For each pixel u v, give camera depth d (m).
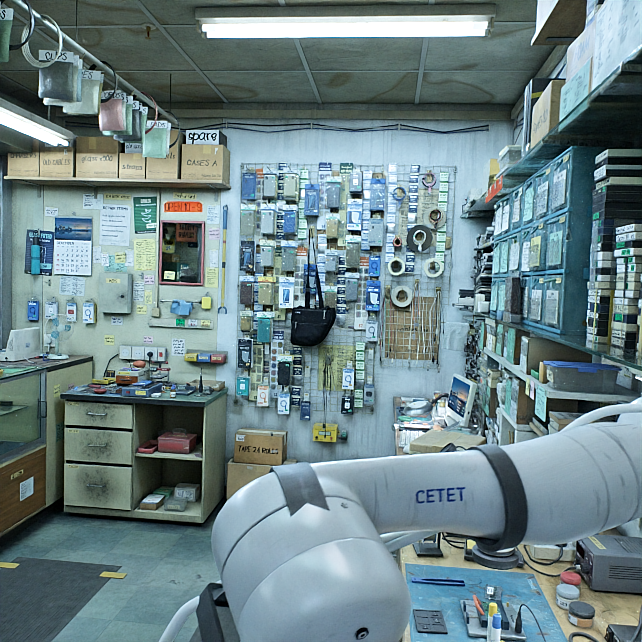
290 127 3.955
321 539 0.315
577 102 1.575
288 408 3.964
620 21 1.247
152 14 2.683
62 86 2.289
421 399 3.877
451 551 1.679
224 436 4.064
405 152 3.885
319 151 3.944
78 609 2.721
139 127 2.947
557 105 1.792
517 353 2.264
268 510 0.334
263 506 0.337
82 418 3.684
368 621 0.296
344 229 3.935
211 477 3.795
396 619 0.308
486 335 2.946
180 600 2.833
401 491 0.385
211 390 3.816
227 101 3.951
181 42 2.992
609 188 1.414
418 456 0.394
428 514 0.392
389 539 0.428
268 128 3.971
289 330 4.035
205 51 3.100
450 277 3.901
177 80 3.576
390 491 0.383
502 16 2.577
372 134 3.901
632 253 1.301
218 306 4.080
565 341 1.467
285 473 0.354
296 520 0.325
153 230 4.096
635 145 1.742
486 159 3.833
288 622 0.292
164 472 4.156
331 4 2.523
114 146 3.880
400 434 2.967
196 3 2.560
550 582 1.522
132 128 2.918
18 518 3.405
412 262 3.899
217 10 2.585
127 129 2.825
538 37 1.993
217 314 4.084
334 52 3.050
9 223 4.174
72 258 4.155
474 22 2.491
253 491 0.348
